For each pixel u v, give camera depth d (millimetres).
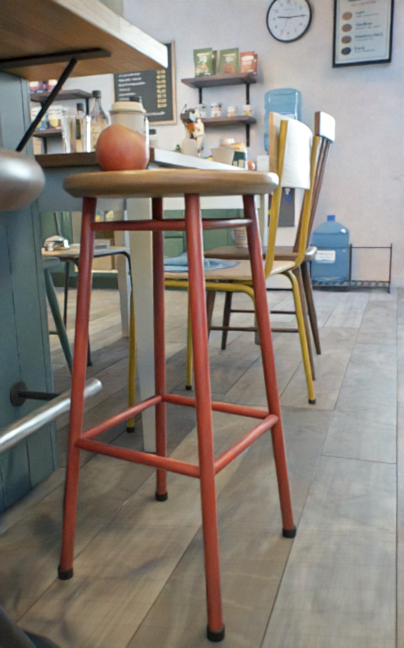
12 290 1148
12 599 891
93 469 1334
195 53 4114
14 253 1147
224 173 722
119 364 2240
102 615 852
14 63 1015
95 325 3010
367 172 4091
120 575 944
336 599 877
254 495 1199
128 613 855
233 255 1943
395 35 3851
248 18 4128
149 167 1251
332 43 3962
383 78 3930
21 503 1185
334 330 2777
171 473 1306
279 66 4130
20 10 766
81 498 1200
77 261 2159
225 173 723
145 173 705
